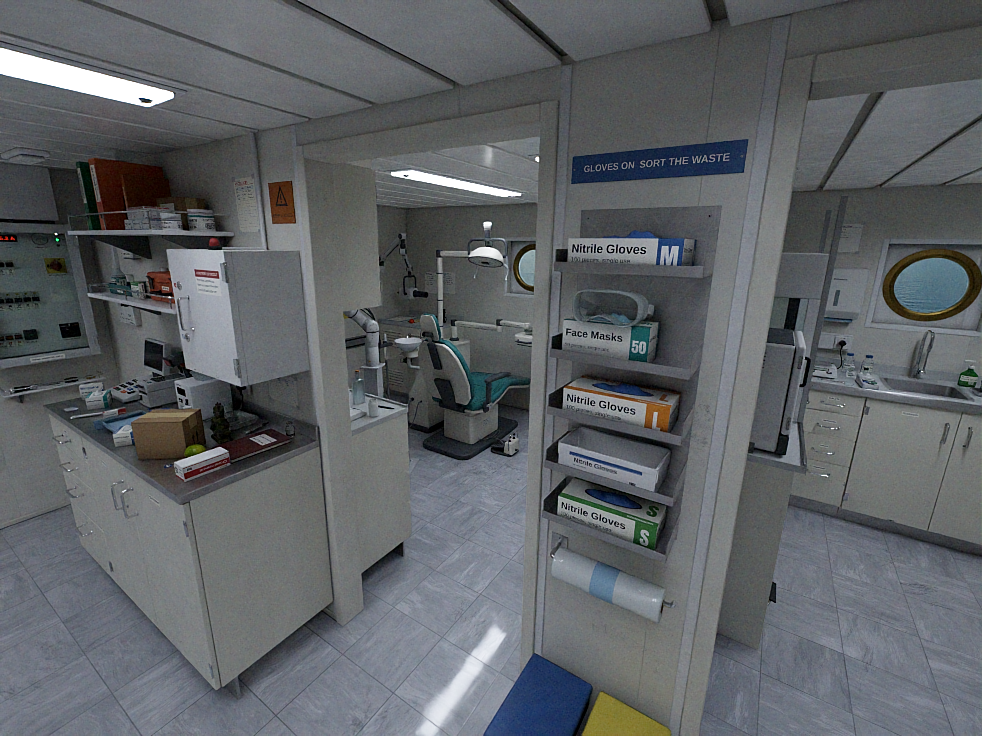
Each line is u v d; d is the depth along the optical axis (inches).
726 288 35.74
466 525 108.47
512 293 181.63
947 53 26.47
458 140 48.33
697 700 43.91
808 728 63.57
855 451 107.02
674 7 29.61
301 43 35.79
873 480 106.21
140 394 85.05
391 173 97.79
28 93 49.11
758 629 75.13
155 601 70.94
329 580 78.01
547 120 40.57
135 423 62.79
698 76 33.92
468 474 132.62
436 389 144.95
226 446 67.20
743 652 75.40
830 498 111.80
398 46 36.07
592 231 40.68
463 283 190.58
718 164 34.25
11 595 85.13
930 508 101.42
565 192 41.35
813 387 108.52
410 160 84.94
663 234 37.41
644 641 46.42
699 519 40.57
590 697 51.90
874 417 103.71
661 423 35.69
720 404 37.58
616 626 47.96
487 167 93.26
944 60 26.60
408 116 49.62
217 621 61.69
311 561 74.04
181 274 64.03
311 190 61.67
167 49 37.28
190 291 63.55
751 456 70.35
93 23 32.99
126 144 74.52
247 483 62.47
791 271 78.75
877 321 120.68
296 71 41.65
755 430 70.71
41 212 100.22
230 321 58.99
